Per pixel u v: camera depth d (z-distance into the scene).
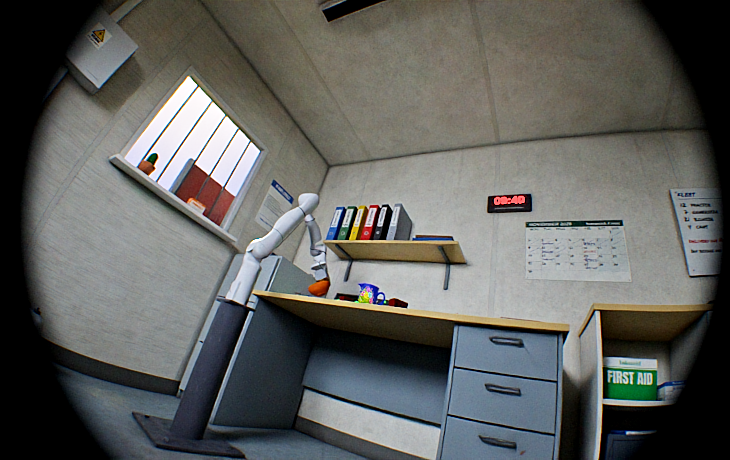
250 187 2.406
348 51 2.122
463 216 2.312
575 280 1.745
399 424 1.741
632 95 1.825
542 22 1.633
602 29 1.550
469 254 2.131
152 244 1.734
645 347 1.407
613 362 1.186
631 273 1.621
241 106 2.328
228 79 2.215
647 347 1.402
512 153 2.424
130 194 1.624
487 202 2.287
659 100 1.777
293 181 2.844
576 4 1.486
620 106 1.923
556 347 1.033
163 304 1.777
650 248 1.635
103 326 1.465
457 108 2.327
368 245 2.225
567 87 1.934
